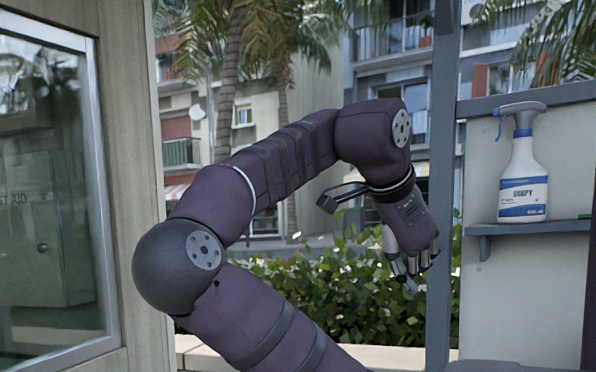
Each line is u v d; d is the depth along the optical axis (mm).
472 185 1446
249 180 685
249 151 702
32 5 1322
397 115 748
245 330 609
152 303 616
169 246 581
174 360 1899
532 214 1315
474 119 1417
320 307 2333
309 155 766
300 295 2443
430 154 1439
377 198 838
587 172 1332
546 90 1317
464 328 1520
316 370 634
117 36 1581
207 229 609
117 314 1662
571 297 1393
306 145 758
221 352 638
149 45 1700
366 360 1753
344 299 2340
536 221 1319
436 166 1437
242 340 613
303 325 636
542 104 1282
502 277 1454
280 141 719
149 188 1741
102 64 1535
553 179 1365
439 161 1432
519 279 1437
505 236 1434
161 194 1789
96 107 1544
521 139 1305
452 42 1371
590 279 519
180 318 622
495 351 1496
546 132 1354
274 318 615
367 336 2144
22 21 1320
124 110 1621
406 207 847
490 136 1408
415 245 869
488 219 1444
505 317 1469
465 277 1495
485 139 1414
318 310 2469
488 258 1461
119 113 1603
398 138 759
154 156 1751
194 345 2097
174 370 1902
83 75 1522
